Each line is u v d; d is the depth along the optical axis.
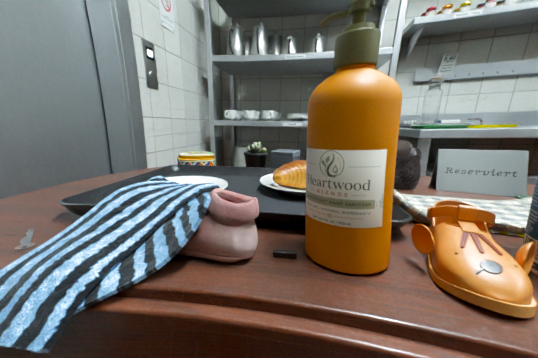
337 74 0.234
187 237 0.235
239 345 0.202
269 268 0.247
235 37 1.604
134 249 0.257
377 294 0.218
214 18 1.837
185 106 1.454
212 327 0.203
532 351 0.182
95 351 0.224
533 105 1.709
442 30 1.632
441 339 0.188
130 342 0.218
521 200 0.462
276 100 1.942
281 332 0.194
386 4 1.698
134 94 1.041
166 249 0.242
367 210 0.228
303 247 0.289
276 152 0.648
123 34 0.989
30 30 0.794
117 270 0.237
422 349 0.185
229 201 0.271
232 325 0.200
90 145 0.967
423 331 0.189
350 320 0.197
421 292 0.225
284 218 0.327
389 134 0.223
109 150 1.048
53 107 0.845
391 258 0.274
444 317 0.200
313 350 0.192
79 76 0.925
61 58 0.870
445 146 1.814
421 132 1.266
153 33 1.175
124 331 0.217
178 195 0.344
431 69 1.741
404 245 0.304
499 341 0.185
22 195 0.479
